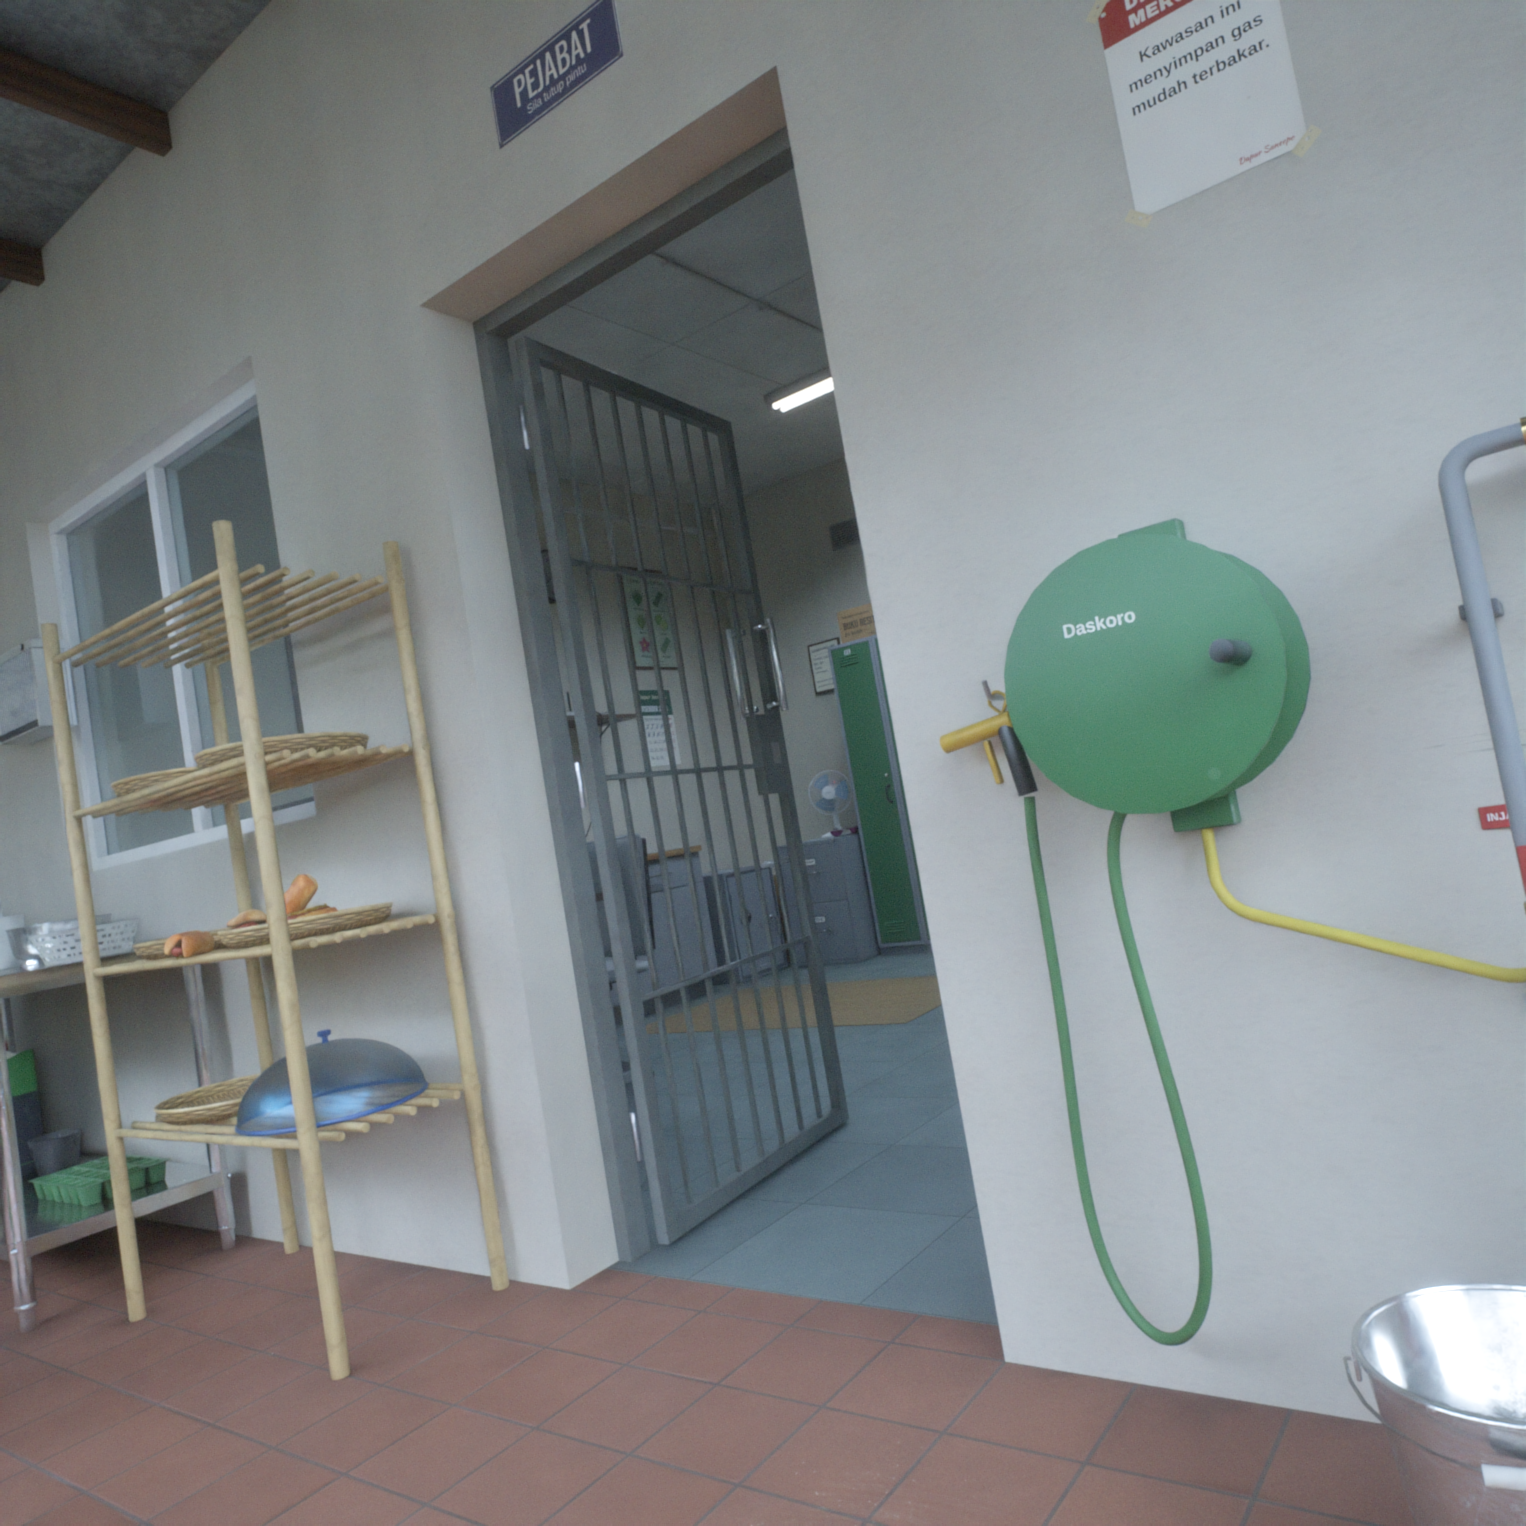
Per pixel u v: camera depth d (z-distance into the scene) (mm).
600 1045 2368
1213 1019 1475
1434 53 1278
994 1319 1817
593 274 2290
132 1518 1651
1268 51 1379
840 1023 4563
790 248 4295
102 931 2908
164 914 3178
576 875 2397
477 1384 1896
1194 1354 1512
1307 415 1374
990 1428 1511
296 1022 2054
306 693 2699
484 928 2348
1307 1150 1415
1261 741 1244
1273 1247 1445
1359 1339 1099
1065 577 1368
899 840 6301
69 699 3442
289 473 2696
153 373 3065
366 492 2518
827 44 1752
